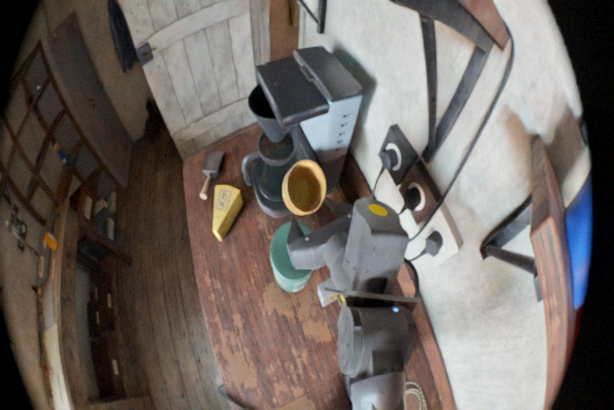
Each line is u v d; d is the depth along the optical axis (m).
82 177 1.124
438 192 0.311
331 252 0.272
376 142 0.473
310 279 0.507
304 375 0.410
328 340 0.445
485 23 0.057
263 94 0.408
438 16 0.073
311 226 0.566
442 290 0.348
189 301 1.282
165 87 1.195
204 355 1.137
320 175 0.400
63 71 0.465
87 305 0.851
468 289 0.267
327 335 0.450
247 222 0.566
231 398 0.376
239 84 1.578
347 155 0.604
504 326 0.162
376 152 0.486
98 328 0.834
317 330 0.455
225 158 0.658
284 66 0.383
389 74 0.349
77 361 0.371
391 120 0.395
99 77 1.084
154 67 1.027
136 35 0.769
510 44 0.076
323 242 0.290
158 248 1.426
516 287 0.142
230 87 1.551
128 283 1.271
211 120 1.664
